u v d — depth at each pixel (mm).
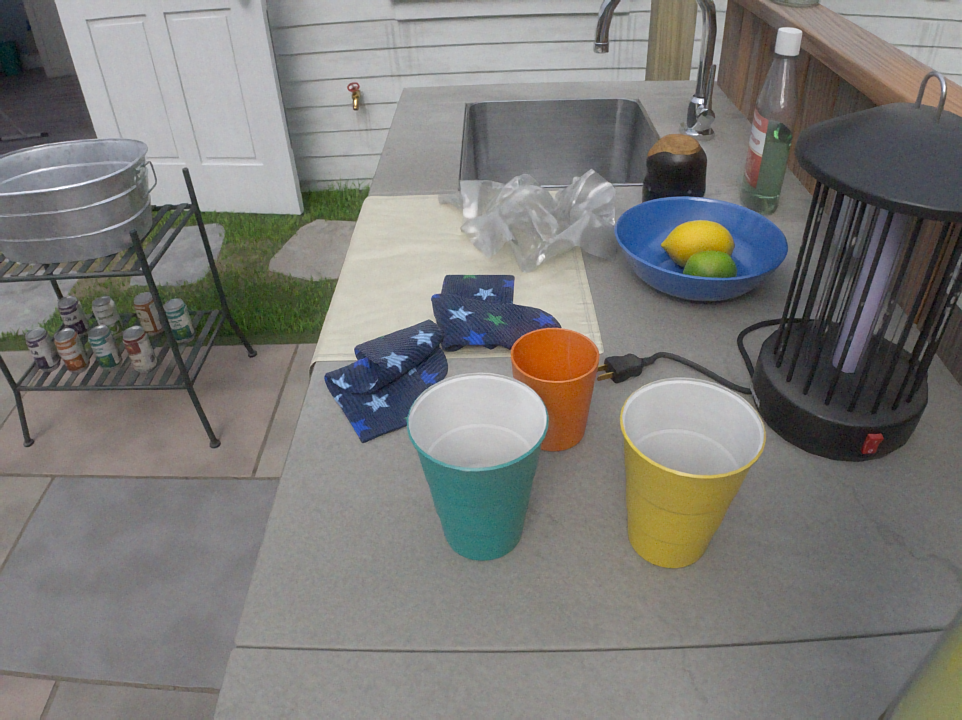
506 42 2781
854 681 422
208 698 1348
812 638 452
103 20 2614
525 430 502
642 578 496
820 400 561
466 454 534
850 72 733
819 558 499
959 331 637
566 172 1401
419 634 470
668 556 489
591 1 2651
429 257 866
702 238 771
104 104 2842
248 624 479
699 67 1083
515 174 1406
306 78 2878
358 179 3144
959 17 2608
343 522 549
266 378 2153
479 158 1376
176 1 2508
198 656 1423
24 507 1763
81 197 1541
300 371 2172
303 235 2878
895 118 451
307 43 2789
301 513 558
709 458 504
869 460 571
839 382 577
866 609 462
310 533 542
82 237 1610
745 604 474
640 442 502
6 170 1735
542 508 552
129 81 2759
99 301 1959
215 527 1700
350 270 847
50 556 1635
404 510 557
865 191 434
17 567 1608
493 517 472
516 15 2713
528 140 1365
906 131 440
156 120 2851
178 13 2548
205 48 2613
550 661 450
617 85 1378
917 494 538
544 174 1405
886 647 438
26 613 1505
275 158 2856
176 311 1907
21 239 1606
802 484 556
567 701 428
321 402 663
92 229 1605
